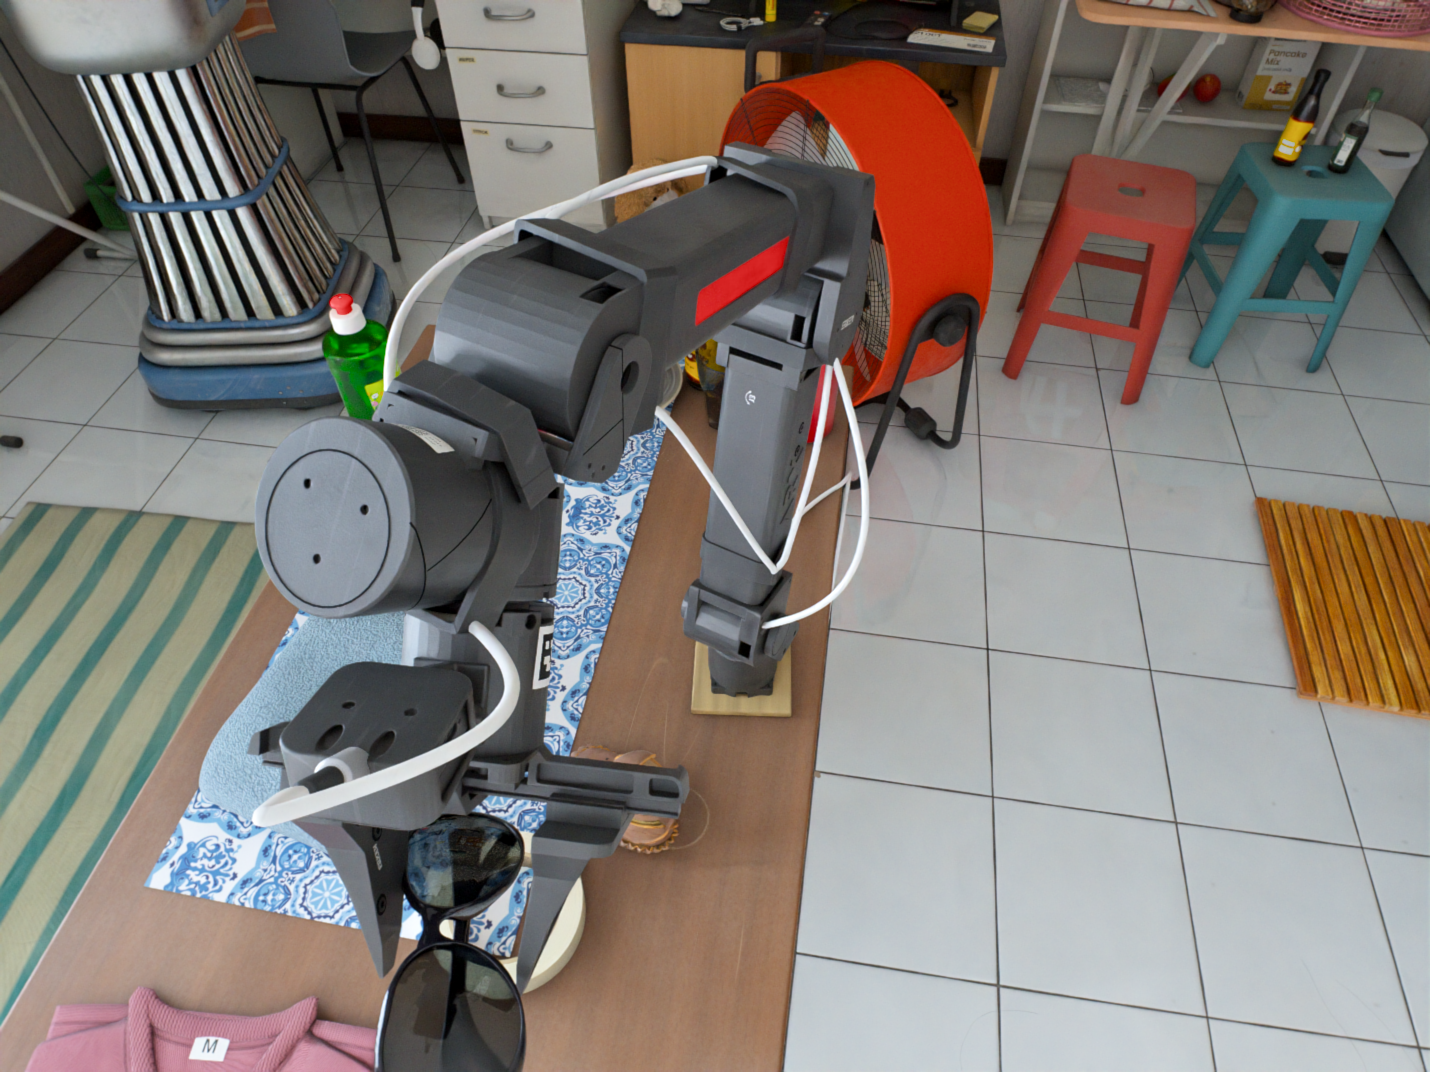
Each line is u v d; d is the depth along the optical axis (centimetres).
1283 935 136.1
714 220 41.6
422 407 30.3
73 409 217.8
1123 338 207.0
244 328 202.2
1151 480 200.7
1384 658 166.6
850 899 140.4
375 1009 63.3
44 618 175.6
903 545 188.3
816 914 138.9
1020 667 168.5
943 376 224.7
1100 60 254.5
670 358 38.6
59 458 206.4
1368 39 186.1
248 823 72.3
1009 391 220.9
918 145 157.0
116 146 174.7
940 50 223.0
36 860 143.6
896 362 170.6
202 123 173.2
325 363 207.1
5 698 163.6
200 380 205.8
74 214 263.7
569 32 221.9
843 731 159.9
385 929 35.9
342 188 288.4
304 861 70.3
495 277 32.8
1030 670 168.0
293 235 198.6
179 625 174.6
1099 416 214.8
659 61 236.2
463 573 29.7
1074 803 150.7
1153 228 188.6
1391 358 230.0
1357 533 187.2
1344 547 184.7
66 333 238.3
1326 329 217.2
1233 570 183.6
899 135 156.6
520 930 67.0
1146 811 149.6
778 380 56.1
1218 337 220.7
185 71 166.4
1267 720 160.7
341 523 27.3
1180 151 269.2
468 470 29.7
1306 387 222.1
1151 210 191.7
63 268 259.4
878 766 155.4
